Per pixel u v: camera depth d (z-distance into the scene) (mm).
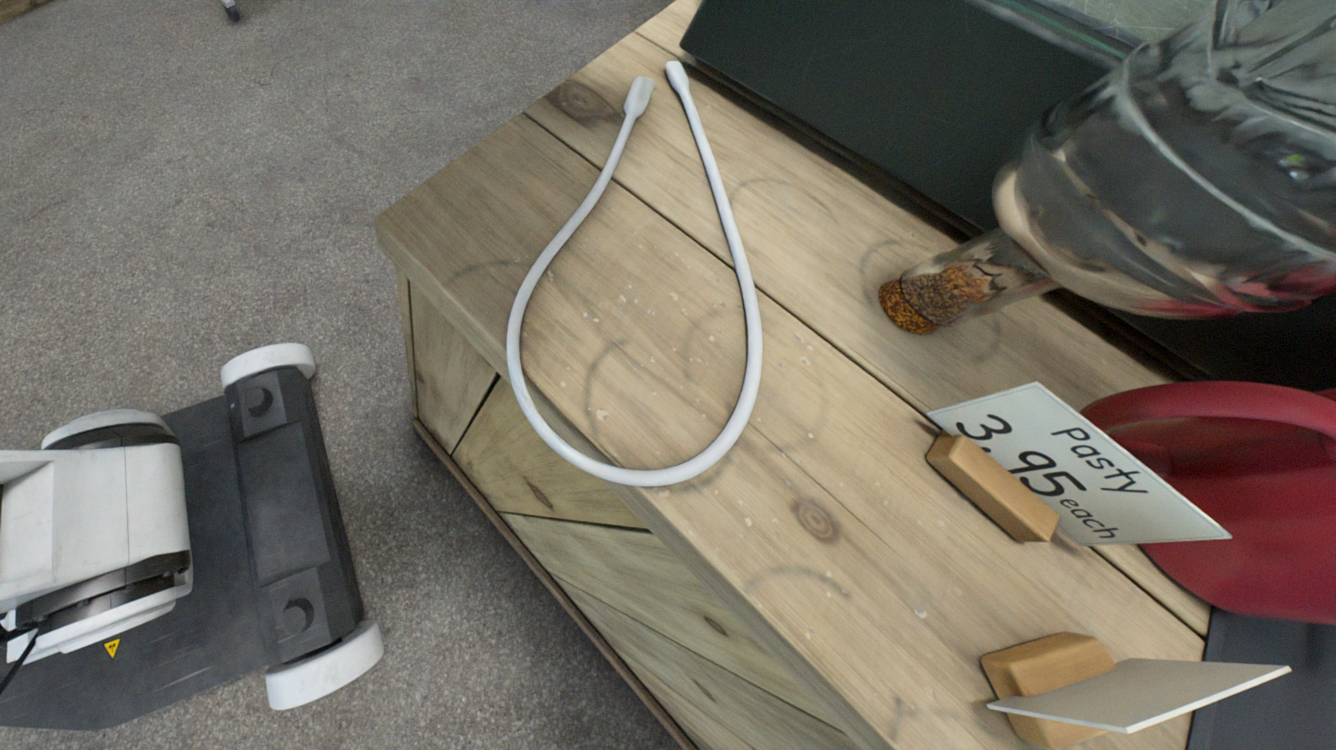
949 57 220
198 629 741
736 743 481
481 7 1836
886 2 226
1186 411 157
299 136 1494
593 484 324
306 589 735
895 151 260
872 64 245
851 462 206
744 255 252
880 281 251
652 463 206
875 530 192
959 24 210
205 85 1613
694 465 200
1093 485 169
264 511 807
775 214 273
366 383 1106
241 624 745
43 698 695
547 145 299
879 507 196
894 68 239
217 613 752
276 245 1293
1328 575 140
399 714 813
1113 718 127
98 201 1367
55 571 344
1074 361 228
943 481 201
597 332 236
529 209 274
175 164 1437
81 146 1475
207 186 1394
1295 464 147
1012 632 174
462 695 826
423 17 1802
